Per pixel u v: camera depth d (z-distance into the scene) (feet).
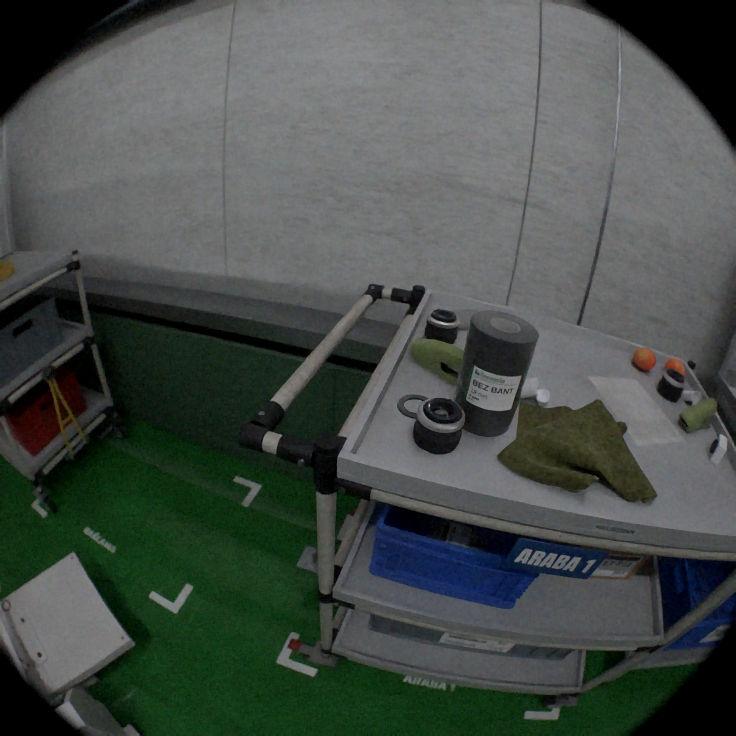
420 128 3.136
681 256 2.802
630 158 2.555
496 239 3.491
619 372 2.440
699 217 2.504
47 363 4.163
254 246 4.342
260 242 4.293
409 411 1.931
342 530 4.929
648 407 2.094
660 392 2.237
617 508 1.437
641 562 2.087
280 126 3.483
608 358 2.600
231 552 4.486
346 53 2.865
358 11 2.546
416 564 2.174
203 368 5.066
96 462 5.376
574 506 1.362
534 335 1.614
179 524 4.718
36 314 3.924
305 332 4.103
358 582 2.337
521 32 2.245
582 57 2.171
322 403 4.703
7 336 3.523
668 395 2.163
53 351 4.233
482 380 1.676
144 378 5.648
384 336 4.066
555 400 2.101
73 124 4.006
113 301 4.842
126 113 3.755
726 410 2.459
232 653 3.375
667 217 2.681
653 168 2.497
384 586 2.320
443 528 2.544
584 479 1.446
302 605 3.994
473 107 2.864
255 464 5.751
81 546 4.083
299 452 1.624
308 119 3.372
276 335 4.240
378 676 3.308
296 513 5.105
